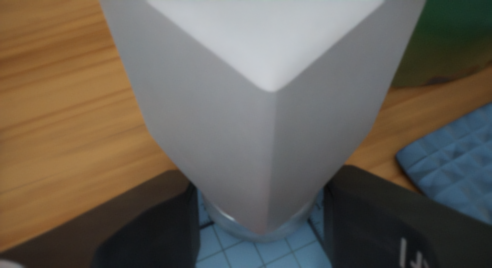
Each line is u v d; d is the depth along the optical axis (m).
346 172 0.123
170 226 0.108
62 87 0.179
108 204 0.104
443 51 0.158
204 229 0.143
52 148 0.163
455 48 0.158
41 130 0.167
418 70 0.167
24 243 0.084
